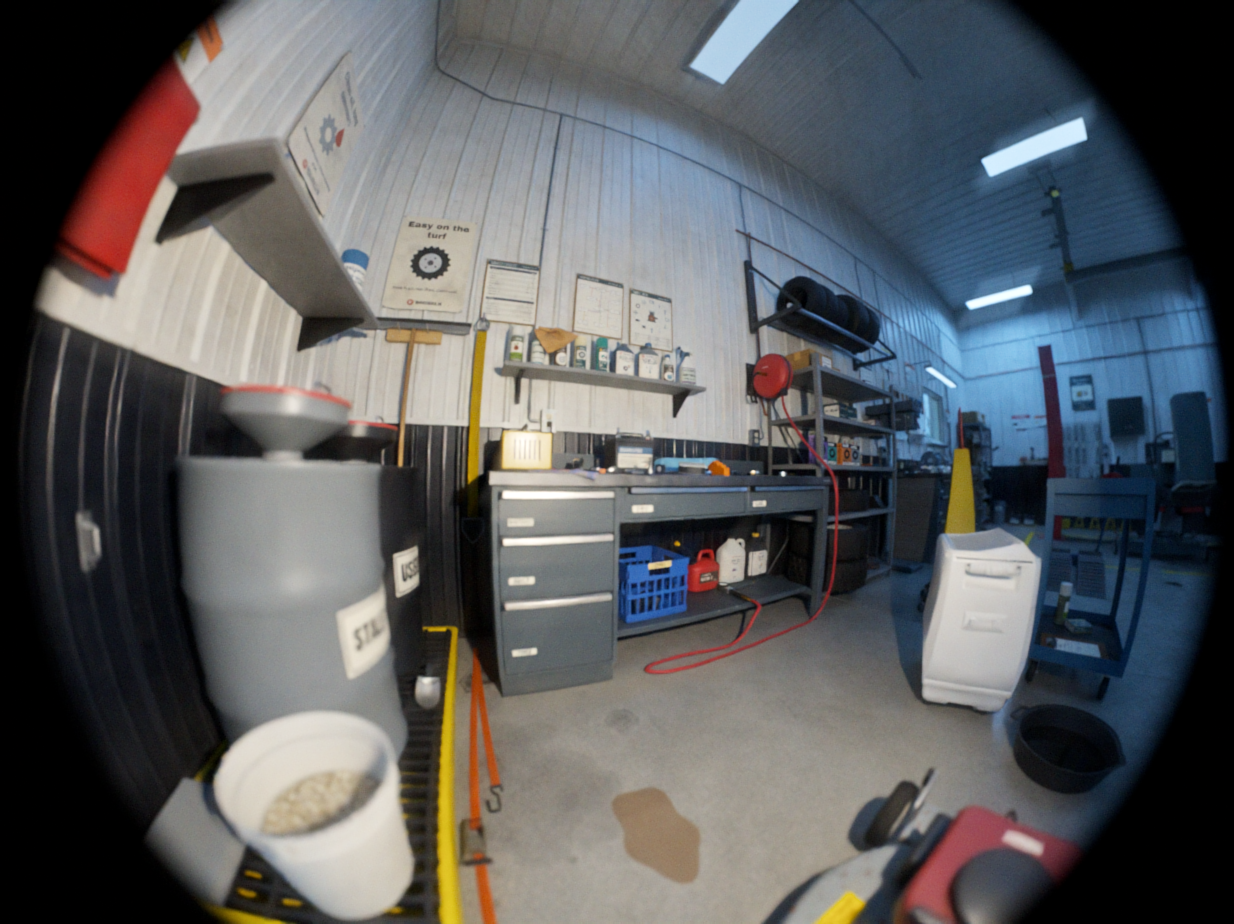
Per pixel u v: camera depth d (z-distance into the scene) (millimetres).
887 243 3599
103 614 182
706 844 511
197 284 414
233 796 182
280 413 469
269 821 214
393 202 1378
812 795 604
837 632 1551
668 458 1837
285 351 880
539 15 1319
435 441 1517
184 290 377
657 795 675
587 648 1196
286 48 289
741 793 657
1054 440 2653
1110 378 2280
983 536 941
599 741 895
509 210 1645
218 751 349
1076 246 1975
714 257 2218
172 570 394
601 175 1862
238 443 666
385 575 917
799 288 2261
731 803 628
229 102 252
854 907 225
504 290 1624
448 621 1510
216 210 356
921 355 3807
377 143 1120
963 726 661
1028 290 2991
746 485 1464
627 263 1939
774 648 1470
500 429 1644
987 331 4325
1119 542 1444
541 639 1128
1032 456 3624
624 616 1434
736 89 1971
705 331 2158
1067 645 647
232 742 320
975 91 1103
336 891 173
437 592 1499
